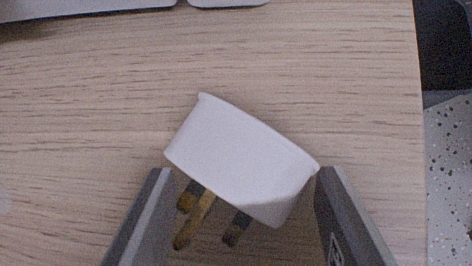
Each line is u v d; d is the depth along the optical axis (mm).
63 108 167
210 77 158
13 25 185
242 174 92
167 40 166
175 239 97
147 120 158
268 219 93
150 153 155
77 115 165
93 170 158
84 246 151
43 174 161
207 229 144
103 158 158
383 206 135
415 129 139
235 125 95
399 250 130
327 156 143
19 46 181
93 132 162
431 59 724
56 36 177
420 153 137
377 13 152
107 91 165
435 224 779
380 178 137
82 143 161
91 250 150
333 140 144
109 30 172
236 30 161
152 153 155
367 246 78
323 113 147
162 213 104
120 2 146
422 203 133
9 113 172
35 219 157
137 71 165
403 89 143
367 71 147
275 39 157
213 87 157
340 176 110
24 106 171
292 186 95
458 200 782
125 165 156
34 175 162
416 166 136
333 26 154
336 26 154
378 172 138
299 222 139
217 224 144
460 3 580
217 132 96
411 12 150
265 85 153
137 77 164
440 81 689
